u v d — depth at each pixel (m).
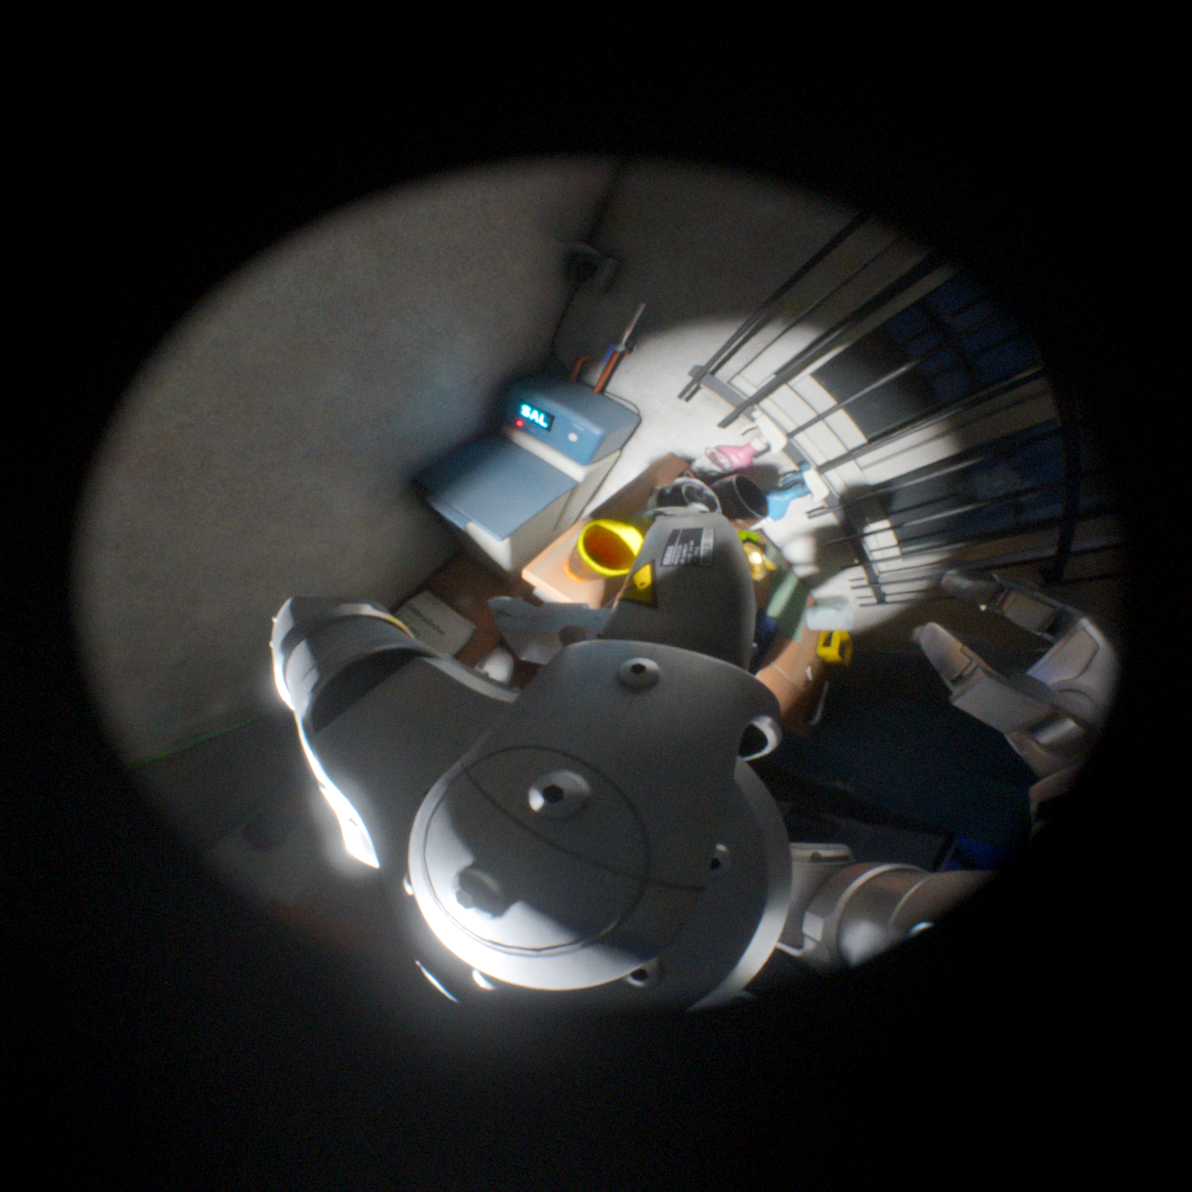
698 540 0.060
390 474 0.382
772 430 0.273
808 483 0.301
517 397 0.375
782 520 0.519
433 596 0.941
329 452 0.211
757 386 0.278
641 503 0.441
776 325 0.136
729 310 0.145
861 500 0.284
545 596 0.845
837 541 0.396
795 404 0.267
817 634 0.637
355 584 0.534
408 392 0.238
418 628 0.859
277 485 0.161
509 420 0.459
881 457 0.243
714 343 0.220
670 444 0.510
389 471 0.372
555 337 0.310
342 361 0.101
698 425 0.419
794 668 0.546
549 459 0.533
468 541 0.742
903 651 0.500
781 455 0.371
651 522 0.159
